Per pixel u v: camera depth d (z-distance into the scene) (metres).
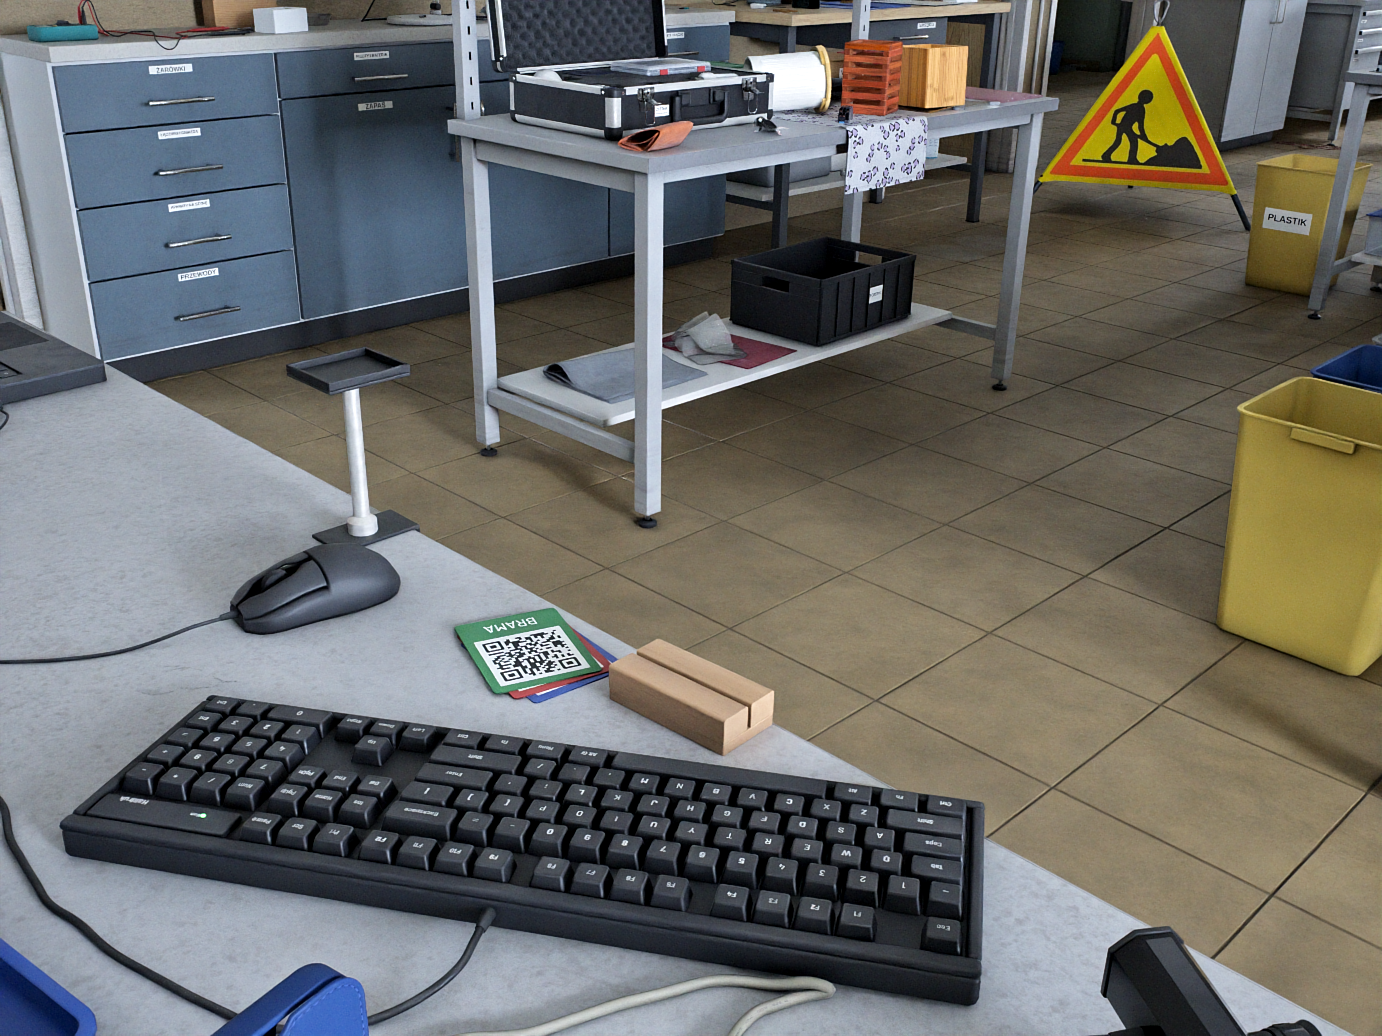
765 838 0.659
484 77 3.983
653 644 0.826
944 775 2.018
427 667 0.843
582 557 2.673
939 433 3.348
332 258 3.808
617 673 0.800
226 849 0.644
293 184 3.656
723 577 2.603
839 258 3.725
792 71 2.942
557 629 0.884
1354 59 7.578
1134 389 3.680
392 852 0.643
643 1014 0.582
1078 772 2.031
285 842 0.650
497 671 0.834
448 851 0.640
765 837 0.660
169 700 0.804
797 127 2.832
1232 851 1.865
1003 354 3.606
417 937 0.623
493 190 4.129
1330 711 2.199
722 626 2.426
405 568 0.968
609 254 4.552
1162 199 6.163
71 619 0.892
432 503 2.902
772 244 4.827
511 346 3.944
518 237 4.251
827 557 2.692
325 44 3.587
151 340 3.508
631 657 0.811
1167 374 3.805
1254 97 7.417
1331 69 7.631
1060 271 4.885
